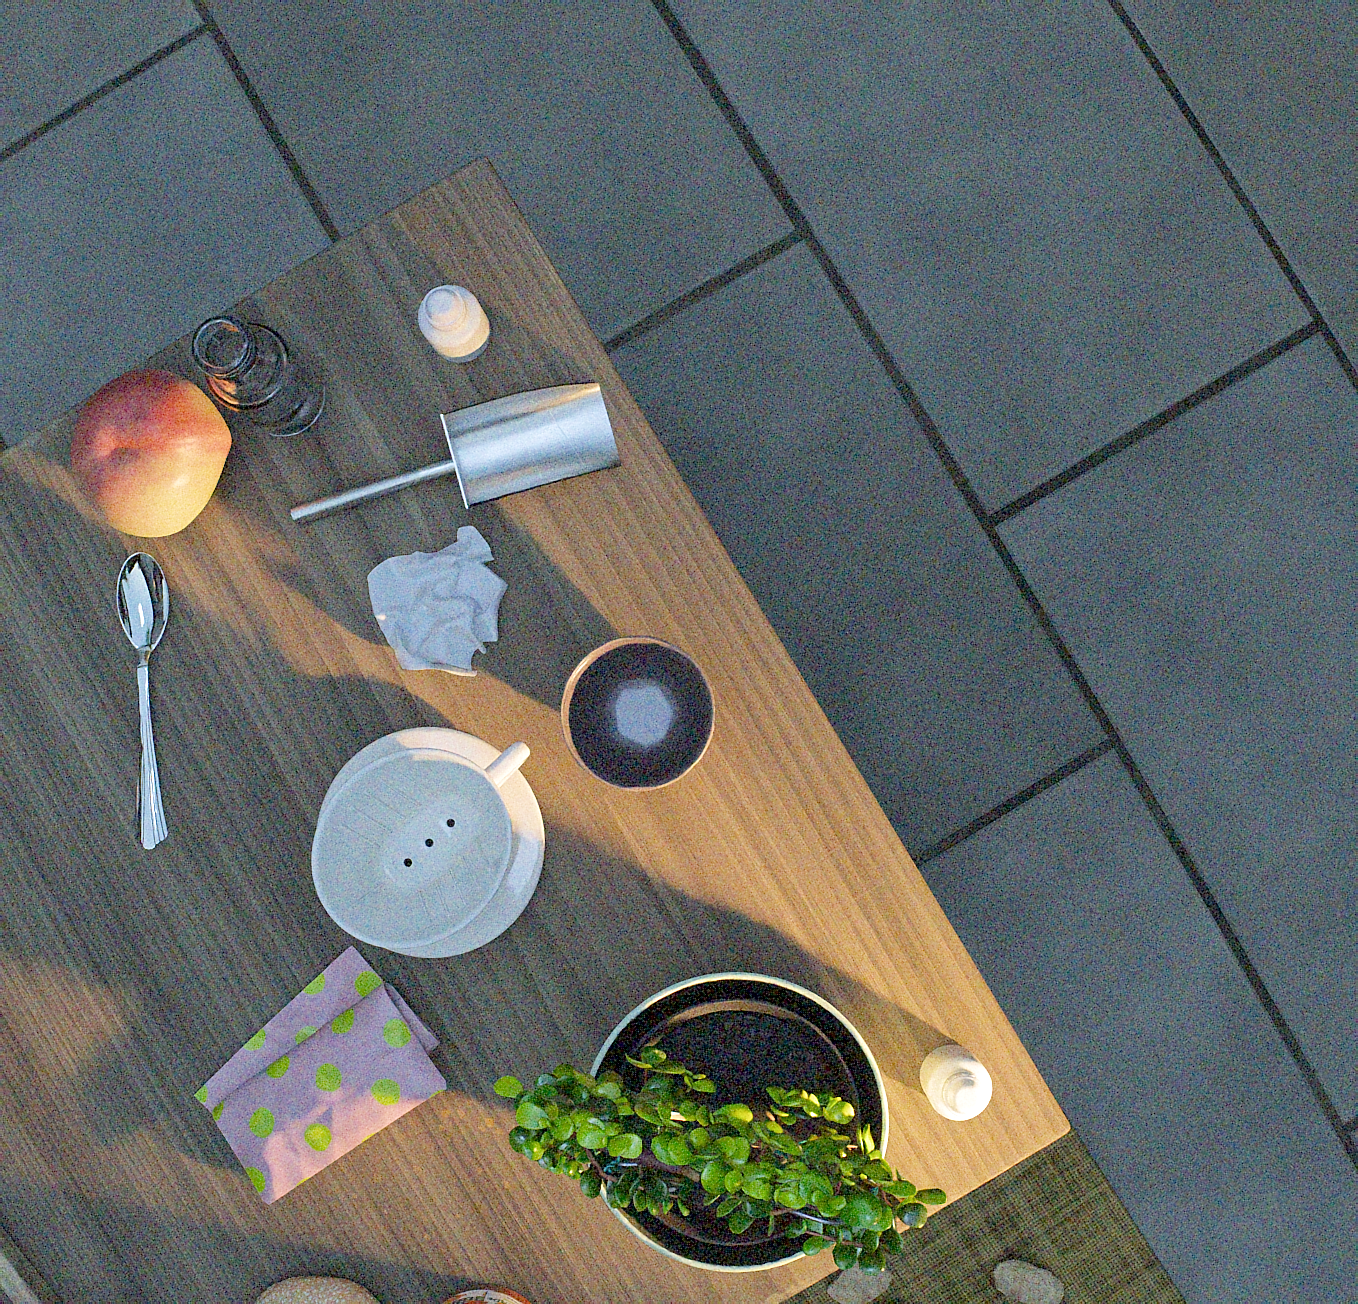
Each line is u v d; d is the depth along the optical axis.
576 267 1.783
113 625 1.050
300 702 1.048
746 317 1.779
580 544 1.049
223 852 1.045
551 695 1.047
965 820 1.760
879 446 1.774
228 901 1.044
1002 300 1.778
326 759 1.046
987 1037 1.037
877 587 1.769
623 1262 1.035
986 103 1.785
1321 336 1.773
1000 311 1.777
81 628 1.051
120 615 1.043
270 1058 1.037
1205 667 1.763
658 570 1.049
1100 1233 1.740
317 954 1.043
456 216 1.057
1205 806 1.758
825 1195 0.777
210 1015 1.042
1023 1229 1.741
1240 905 1.754
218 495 1.053
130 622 1.045
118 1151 1.039
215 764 1.047
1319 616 1.763
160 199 1.790
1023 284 1.778
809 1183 0.778
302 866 1.044
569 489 1.051
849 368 1.776
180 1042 1.041
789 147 1.785
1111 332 1.776
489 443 1.051
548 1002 1.040
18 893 1.045
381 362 1.054
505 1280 1.035
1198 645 1.764
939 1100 0.988
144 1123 1.040
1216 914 1.758
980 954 1.755
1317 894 1.754
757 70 1.788
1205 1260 1.742
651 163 1.786
